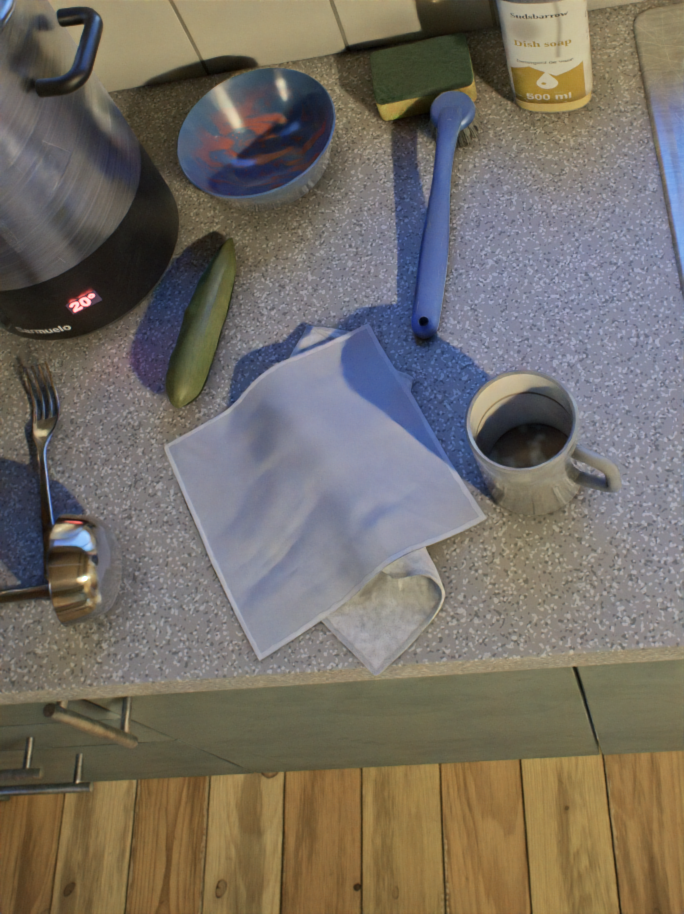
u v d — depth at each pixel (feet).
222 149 3.389
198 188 3.411
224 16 3.432
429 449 2.778
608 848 4.888
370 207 3.228
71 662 2.705
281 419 2.846
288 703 3.538
